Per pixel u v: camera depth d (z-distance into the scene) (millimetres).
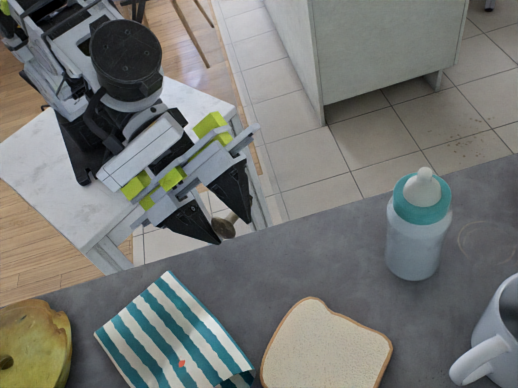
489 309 359
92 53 366
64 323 509
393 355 428
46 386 458
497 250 471
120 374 474
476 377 384
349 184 1702
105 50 369
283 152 1883
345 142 1843
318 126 1936
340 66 1698
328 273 496
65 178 687
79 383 478
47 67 463
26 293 1707
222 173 438
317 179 1751
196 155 451
